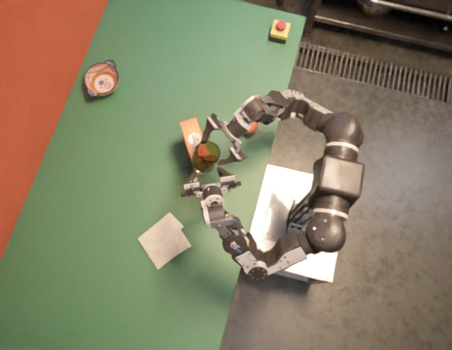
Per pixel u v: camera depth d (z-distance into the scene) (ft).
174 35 5.974
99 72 5.726
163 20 6.043
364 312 7.428
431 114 8.465
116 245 5.162
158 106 5.673
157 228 5.164
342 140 4.087
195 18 6.050
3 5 3.978
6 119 4.492
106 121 5.615
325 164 3.943
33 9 4.449
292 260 4.010
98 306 4.966
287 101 4.372
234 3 6.117
